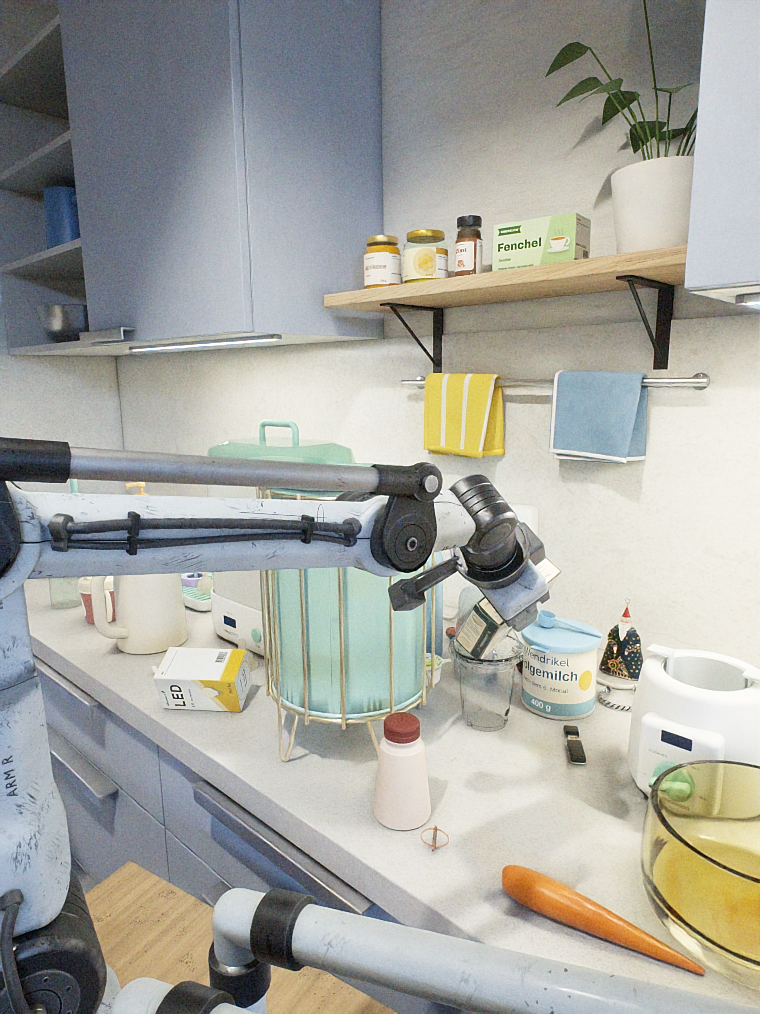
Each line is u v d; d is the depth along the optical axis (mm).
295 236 1147
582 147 1015
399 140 1248
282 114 1096
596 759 796
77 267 1786
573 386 1022
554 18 1014
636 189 822
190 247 1167
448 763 792
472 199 1160
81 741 1168
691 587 998
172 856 978
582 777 761
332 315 1233
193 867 934
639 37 936
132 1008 200
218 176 1082
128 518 339
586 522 1099
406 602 578
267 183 1092
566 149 1032
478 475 514
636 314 997
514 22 1059
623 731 858
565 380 1030
